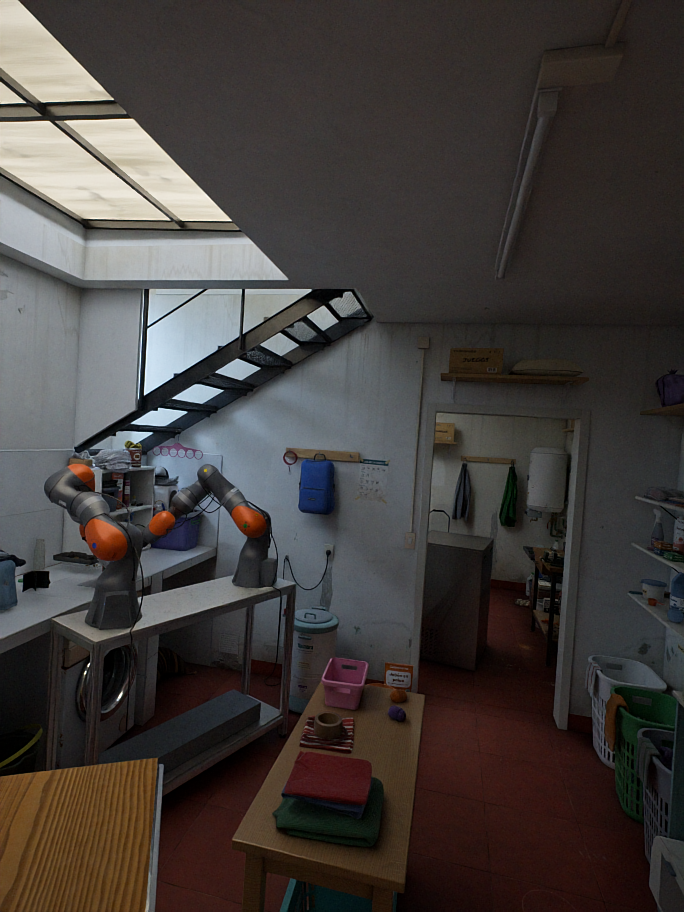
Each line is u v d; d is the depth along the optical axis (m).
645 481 3.342
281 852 1.348
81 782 1.526
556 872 2.293
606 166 1.546
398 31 1.092
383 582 3.729
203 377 3.175
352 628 3.784
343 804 1.416
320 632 3.399
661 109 1.286
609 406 3.383
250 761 2.907
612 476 3.385
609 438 3.386
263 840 1.380
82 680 2.633
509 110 1.319
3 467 2.834
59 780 1.529
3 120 2.020
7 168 2.541
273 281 2.886
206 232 2.941
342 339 3.773
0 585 2.384
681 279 2.461
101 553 2.248
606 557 3.399
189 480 4.061
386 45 1.132
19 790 1.480
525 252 2.239
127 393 3.260
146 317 3.233
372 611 3.749
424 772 2.911
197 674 3.894
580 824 2.596
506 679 4.153
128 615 2.279
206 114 1.416
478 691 3.916
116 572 2.334
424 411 3.648
